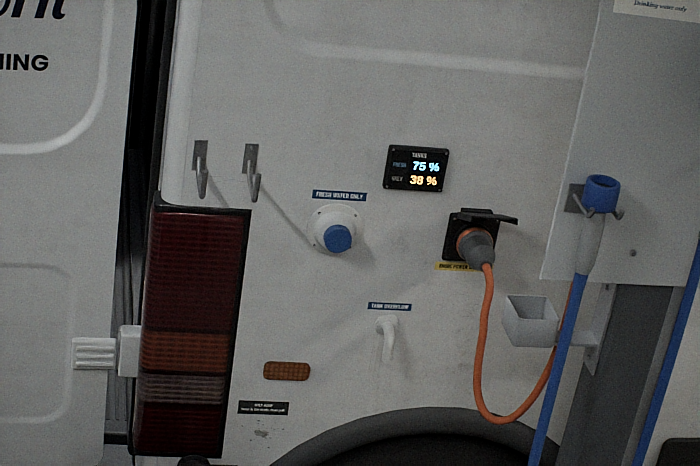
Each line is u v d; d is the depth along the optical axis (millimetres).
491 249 2496
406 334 2661
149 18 4076
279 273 2557
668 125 2092
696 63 2050
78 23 2327
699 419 2728
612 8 1988
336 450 2735
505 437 2785
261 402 2684
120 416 2969
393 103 2433
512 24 2414
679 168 2131
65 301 2564
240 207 2483
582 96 2048
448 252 2576
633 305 2248
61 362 2624
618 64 2032
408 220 2546
